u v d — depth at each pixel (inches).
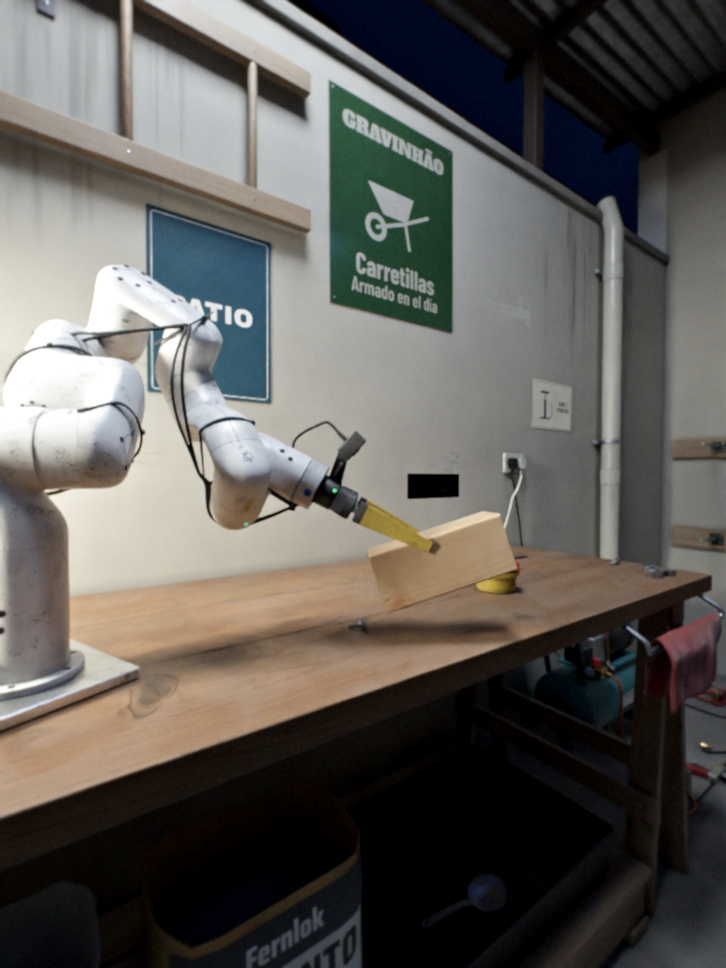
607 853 40.14
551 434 76.82
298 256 48.77
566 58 80.32
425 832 45.35
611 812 55.73
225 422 24.28
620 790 44.73
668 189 100.59
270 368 47.07
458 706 62.03
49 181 36.00
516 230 70.29
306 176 49.14
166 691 20.69
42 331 24.38
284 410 48.17
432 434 60.76
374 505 29.72
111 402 21.04
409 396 58.28
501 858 42.30
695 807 56.09
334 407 51.77
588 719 62.39
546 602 35.40
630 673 70.39
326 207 50.65
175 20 39.85
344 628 29.30
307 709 19.17
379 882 39.78
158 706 19.39
